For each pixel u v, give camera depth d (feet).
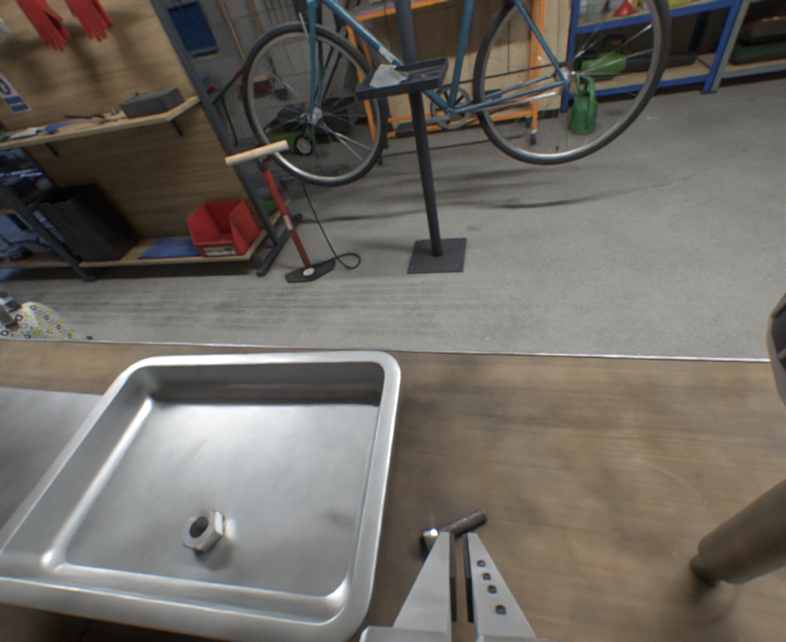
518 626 0.294
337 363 0.748
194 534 0.624
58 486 0.690
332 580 0.554
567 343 4.317
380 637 0.265
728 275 4.548
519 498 0.594
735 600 0.467
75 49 5.062
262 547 0.605
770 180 5.642
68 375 1.023
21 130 6.110
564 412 0.678
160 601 0.509
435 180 7.733
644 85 4.596
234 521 0.644
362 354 0.746
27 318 5.076
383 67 3.865
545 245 5.608
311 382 0.797
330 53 8.414
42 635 0.591
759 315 4.085
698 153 6.530
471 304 5.053
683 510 0.541
